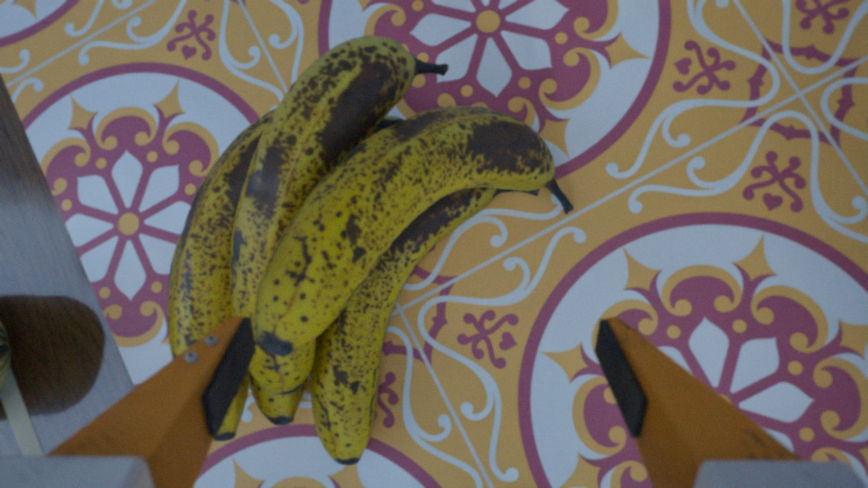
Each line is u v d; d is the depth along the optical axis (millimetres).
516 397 297
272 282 198
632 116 306
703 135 301
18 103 351
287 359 248
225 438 267
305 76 228
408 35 327
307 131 222
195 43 342
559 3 318
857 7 299
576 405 293
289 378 255
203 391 122
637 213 300
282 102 227
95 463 94
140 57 345
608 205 303
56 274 336
